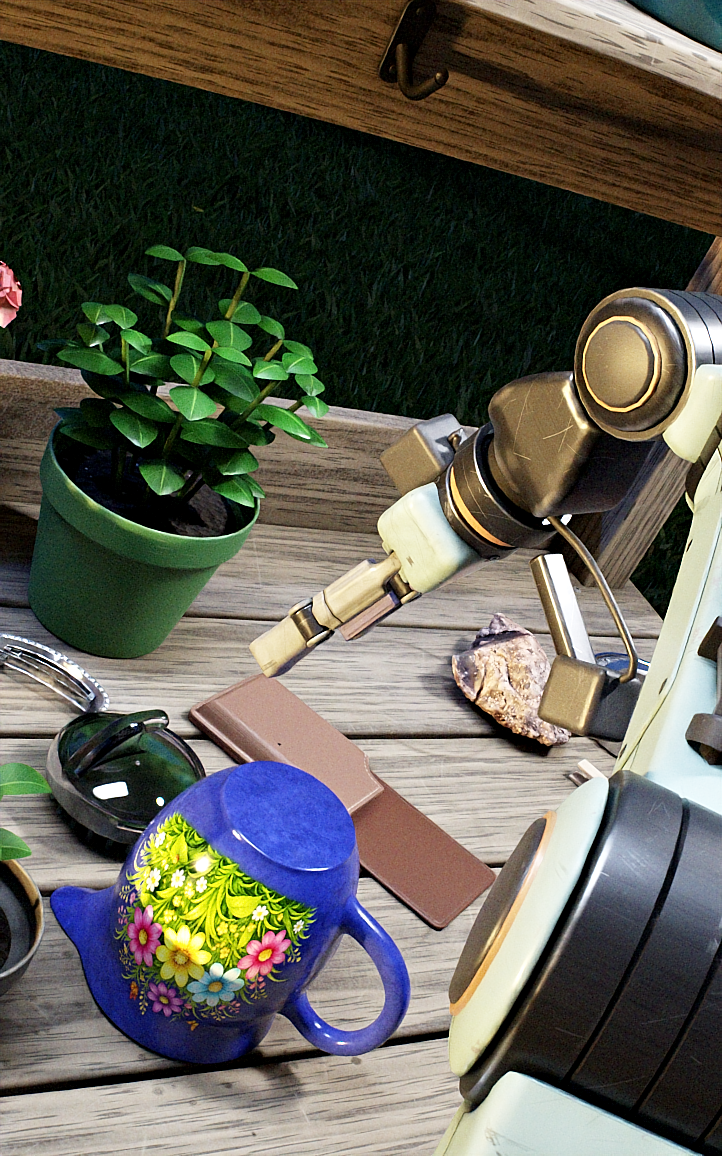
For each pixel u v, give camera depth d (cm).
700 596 33.5
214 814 59.7
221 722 82.2
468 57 85.4
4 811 71.2
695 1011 23.3
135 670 84.4
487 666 94.8
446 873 81.1
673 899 23.9
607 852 24.2
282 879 58.6
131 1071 62.1
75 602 81.4
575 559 117.2
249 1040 64.6
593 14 69.2
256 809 60.3
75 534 78.9
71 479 80.9
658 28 74.9
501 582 111.2
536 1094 23.3
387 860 79.9
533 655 94.5
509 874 25.9
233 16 77.4
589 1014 23.3
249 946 59.0
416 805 85.5
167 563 78.6
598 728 48.9
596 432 47.1
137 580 79.7
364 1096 66.3
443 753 90.7
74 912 66.8
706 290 107.3
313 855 59.8
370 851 79.9
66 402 89.9
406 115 86.4
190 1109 61.7
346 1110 65.2
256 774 62.0
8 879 59.3
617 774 26.9
